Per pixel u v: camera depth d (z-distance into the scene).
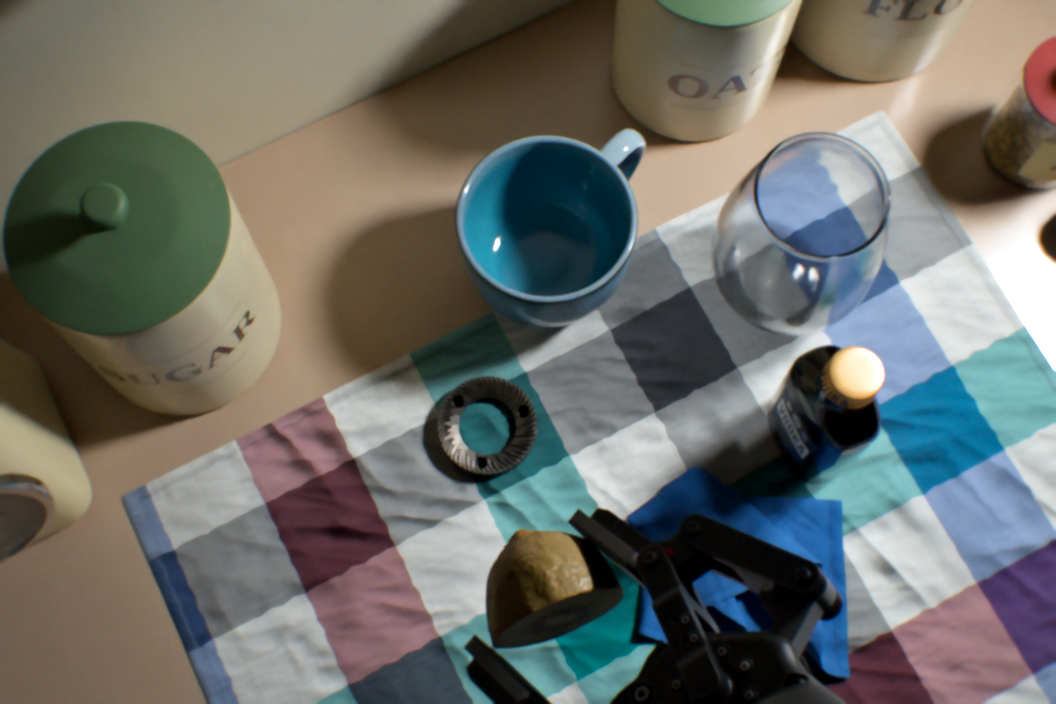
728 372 0.890
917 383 0.888
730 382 0.888
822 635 0.837
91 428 0.880
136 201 0.736
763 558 0.469
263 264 0.855
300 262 0.914
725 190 0.930
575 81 0.955
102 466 0.872
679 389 0.887
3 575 0.851
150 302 0.725
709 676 0.447
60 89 0.775
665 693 0.461
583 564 0.507
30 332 0.899
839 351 0.748
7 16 0.700
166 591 0.847
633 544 0.506
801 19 0.930
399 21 0.886
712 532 0.486
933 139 0.942
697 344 0.896
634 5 0.830
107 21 0.742
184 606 0.845
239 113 0.890
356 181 0.932
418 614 0.843
